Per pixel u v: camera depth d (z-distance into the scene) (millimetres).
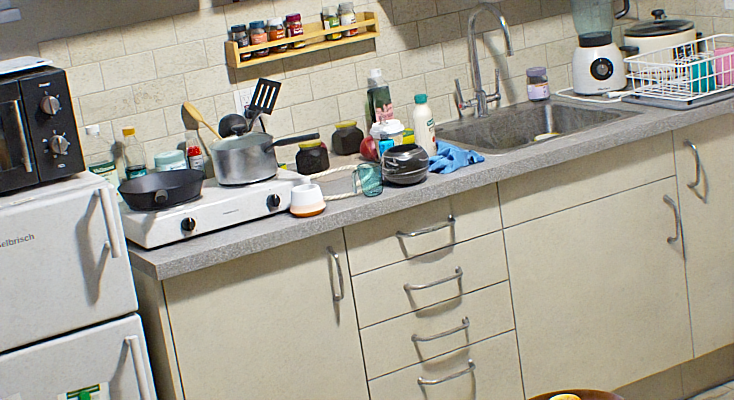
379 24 4074
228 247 3263
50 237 3077
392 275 3543
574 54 4315
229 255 3267
